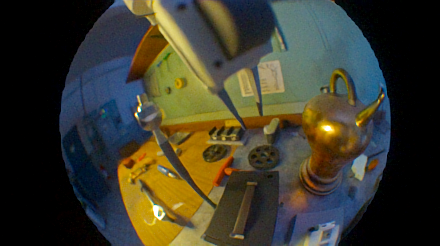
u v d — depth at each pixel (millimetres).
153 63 675
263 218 87
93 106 930
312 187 153
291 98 395
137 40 1296
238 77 463
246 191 133
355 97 55
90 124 851
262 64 383
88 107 769
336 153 83
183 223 166
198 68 59
